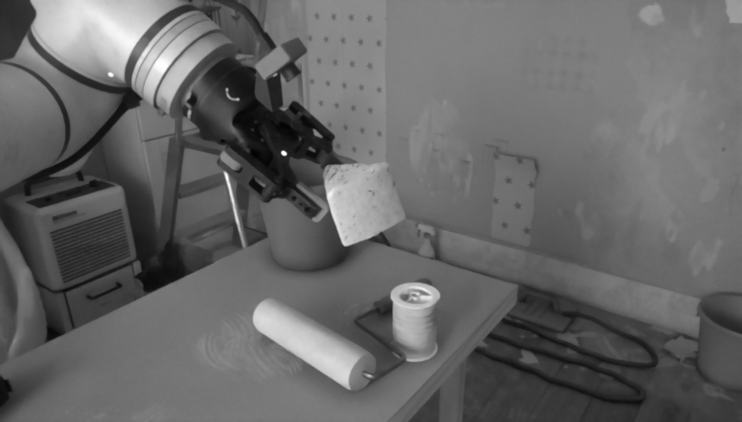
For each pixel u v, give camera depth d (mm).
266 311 913
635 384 1930
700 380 1977
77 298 2124
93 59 520
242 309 1019
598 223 2298
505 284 1101
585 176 2264
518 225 2509
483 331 992
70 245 2049
